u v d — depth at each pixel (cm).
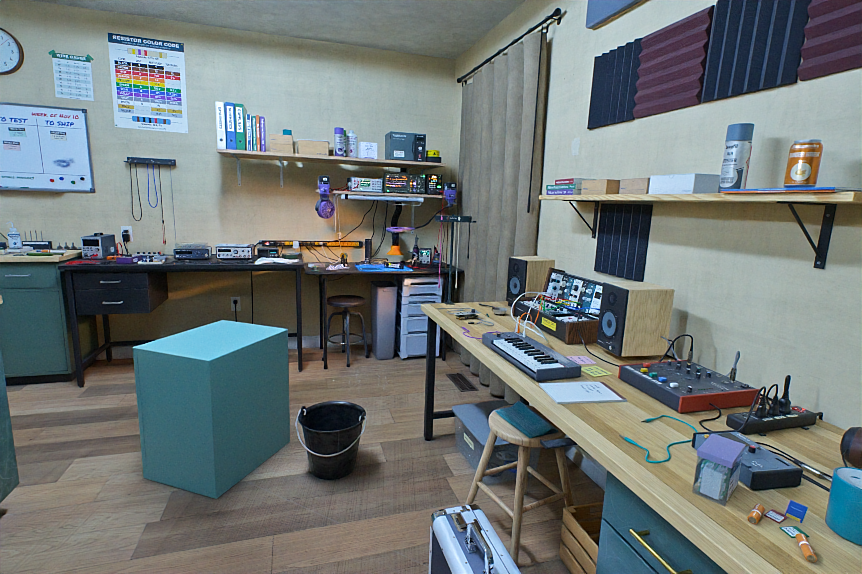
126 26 313.8
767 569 68.1
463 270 361.1
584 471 221.3
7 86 301.6
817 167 113.8
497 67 281.5
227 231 356.1
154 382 192.5
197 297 358.7
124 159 327.7
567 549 161.5
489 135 304.9
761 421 109.6
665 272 172.6
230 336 212.7
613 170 199.1
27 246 305.4
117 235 335.2
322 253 380.3
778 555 70.9
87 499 189.7
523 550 169.8
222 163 346.3
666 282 172.3
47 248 316.3
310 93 355.0
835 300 119.2
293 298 380.3
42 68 305.1
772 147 133.8
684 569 81.5
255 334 217.2
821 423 116.6
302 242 370.4
